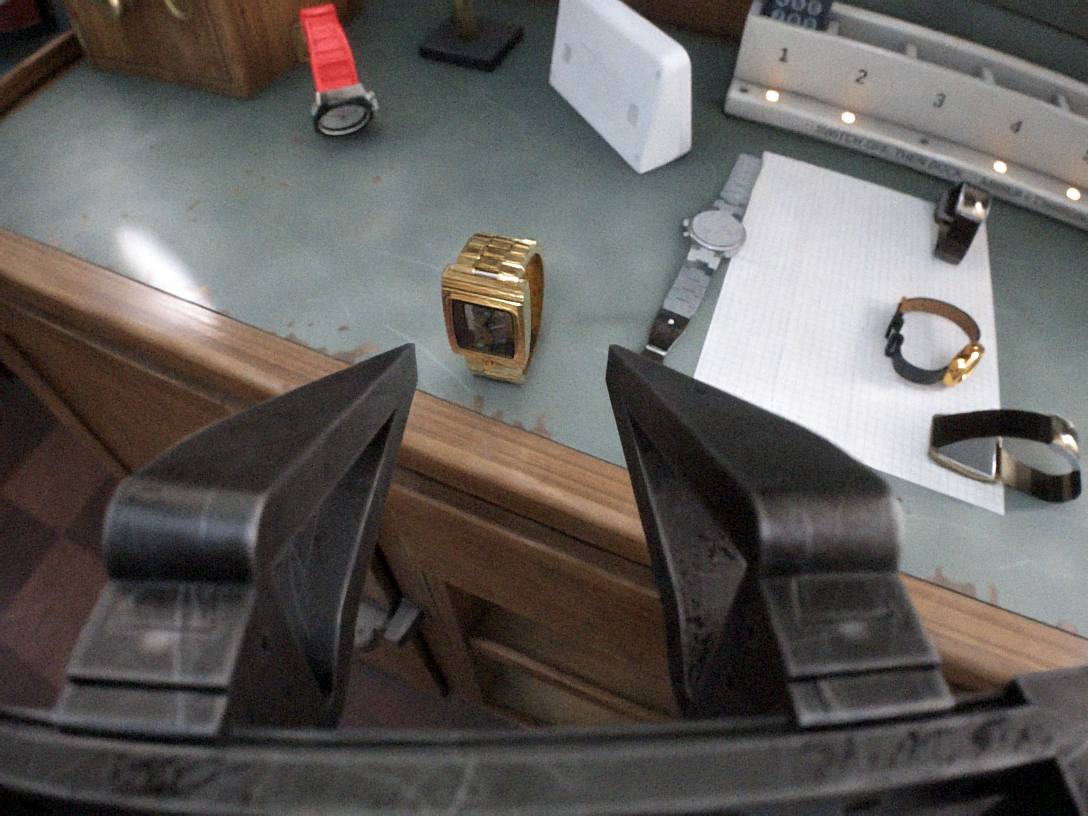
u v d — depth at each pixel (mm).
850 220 409
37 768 54
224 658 64
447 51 500
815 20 430
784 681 67
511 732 64
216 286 356
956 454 297
